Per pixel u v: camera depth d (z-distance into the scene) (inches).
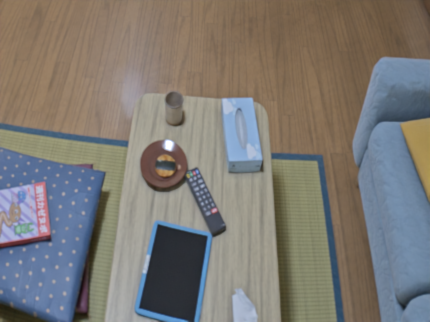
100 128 83.90
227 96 91.58
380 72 67.16
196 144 64.60
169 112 65.13
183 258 52.52
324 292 65.20
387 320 54.58
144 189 59.06
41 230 61.31
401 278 51.48
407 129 62.15
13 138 79.97
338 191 78.03
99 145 81.12
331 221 73.74
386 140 64.56
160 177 60.22
